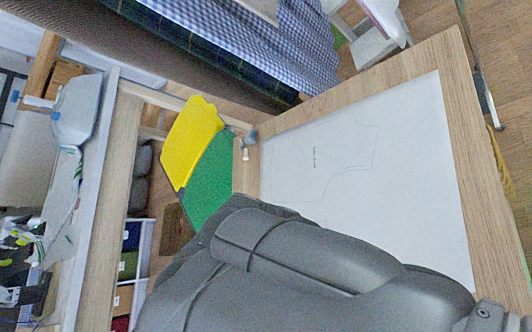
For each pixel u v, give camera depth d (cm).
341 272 7.6
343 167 61.2
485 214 45.2
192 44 57.6
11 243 123.6
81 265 123.0
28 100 152.4
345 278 7.5
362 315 7.0
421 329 6.9
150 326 7.0
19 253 232.4
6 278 223.7
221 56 63.5
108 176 144.3
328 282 7.4
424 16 172.1
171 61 60.1
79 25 47.5
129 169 153.0
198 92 291.2
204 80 66.2
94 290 129.4
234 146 82.5
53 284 124.5
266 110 81.9
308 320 7.0
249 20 62.2
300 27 78.6
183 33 56.5
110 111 146.5
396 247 51.4
